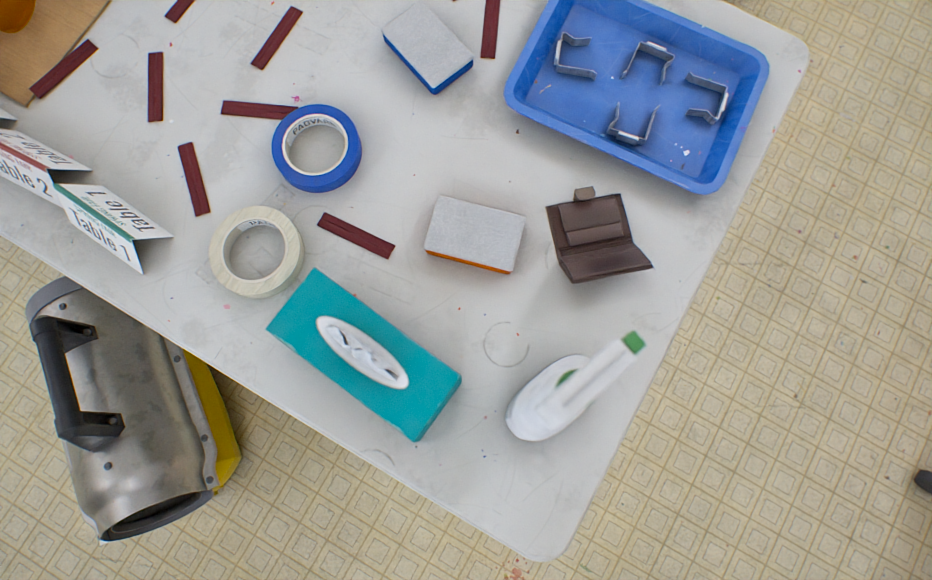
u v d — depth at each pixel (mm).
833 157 1614
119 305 773
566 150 818
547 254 788
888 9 1708
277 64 840
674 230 796
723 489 1439
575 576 1396
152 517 1216
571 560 1403
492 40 847
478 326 768
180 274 778
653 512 1426
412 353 675
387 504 1424
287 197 800
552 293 778
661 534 1417
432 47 815
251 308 770
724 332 1515
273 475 1434
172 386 1207
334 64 840
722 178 780
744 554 1409
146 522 1205
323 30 851
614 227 788
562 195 805
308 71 838
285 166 784
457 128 822
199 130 818
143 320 770
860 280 1546
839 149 1619
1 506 1413
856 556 1411
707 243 793
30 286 1520
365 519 1417
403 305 773
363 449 736
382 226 793
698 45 833
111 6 856
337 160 811
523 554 731
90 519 1159
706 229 797
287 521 1414
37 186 779
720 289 1537
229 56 841
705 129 822
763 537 1417
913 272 1552
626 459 1450
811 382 1492
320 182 780
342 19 855
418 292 776
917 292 1541
